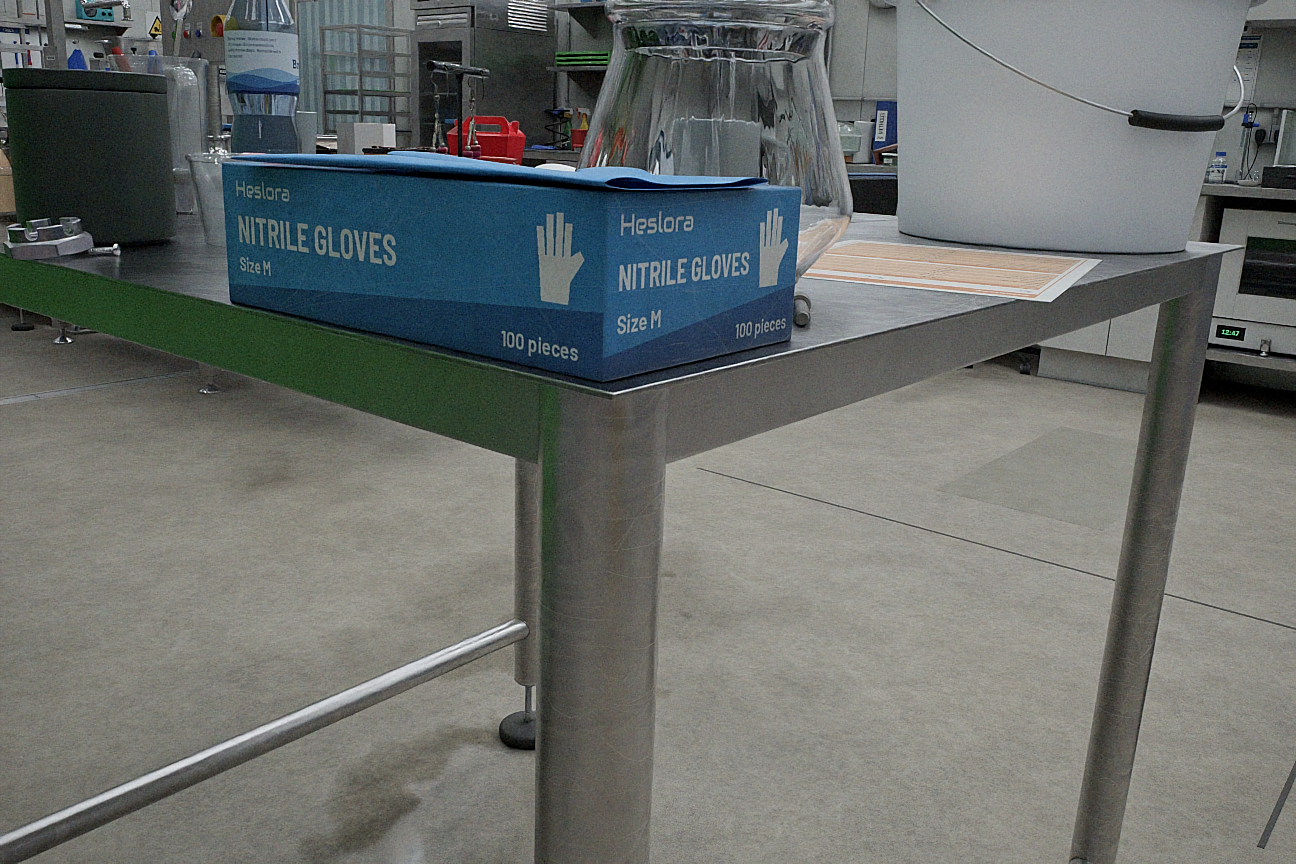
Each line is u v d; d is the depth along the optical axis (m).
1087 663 2.226
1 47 5.886
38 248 0.639
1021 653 2.261
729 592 2.514
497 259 0.396
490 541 2.770
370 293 0.446
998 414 4.287
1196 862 1.605
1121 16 0.861
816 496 3.216
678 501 3.127
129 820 1.612
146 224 0.724
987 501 3.226
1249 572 2.745
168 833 1.587
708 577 2.595
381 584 2.485
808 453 3.655
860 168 5.326
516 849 1.585
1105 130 0.893
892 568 2.691
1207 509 3.226
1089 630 2.380
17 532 2.706
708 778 1.780
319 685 2.027
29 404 3.904
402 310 0.435
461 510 2.987
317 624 2.274
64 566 2.514
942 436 3.931
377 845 1.581
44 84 0.675
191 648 2.148
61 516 2.826
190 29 3.416
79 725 1.859
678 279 0.397
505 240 0.391
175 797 1.673
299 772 1.752
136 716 1.895
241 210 0.494
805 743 1.894
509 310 0.397
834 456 3.631
